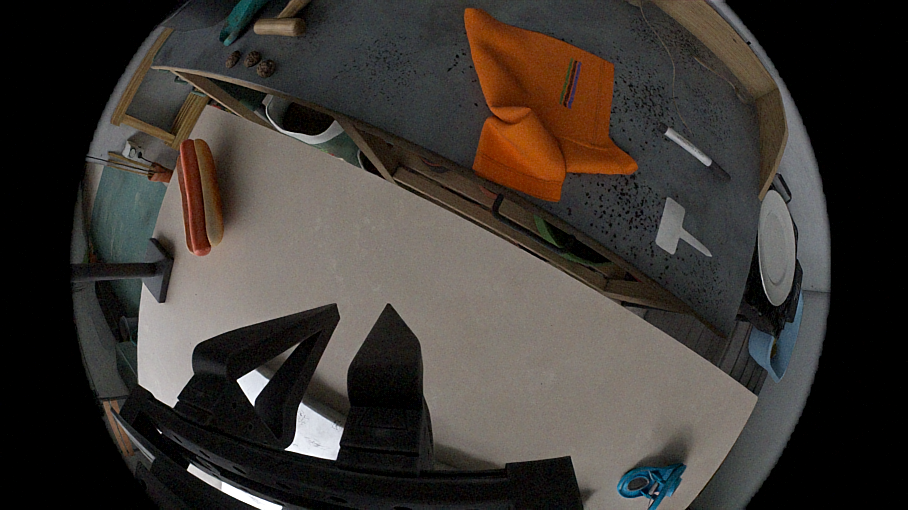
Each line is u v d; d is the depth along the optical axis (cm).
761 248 31.8
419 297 22.5
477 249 22.4
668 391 22.1
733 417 21.9
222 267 22.9
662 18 25.8
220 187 22.8
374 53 26.8
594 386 22.3
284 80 27.1
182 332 23.1
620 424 22.3
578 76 26.1
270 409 9.4
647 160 26.4
